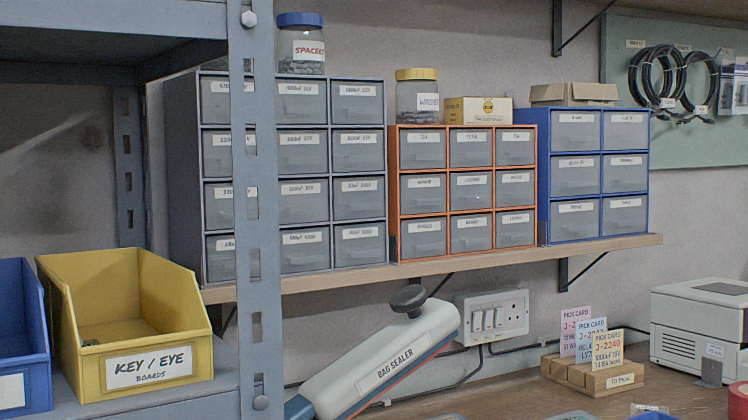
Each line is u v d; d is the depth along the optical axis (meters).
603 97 1.232
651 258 1.573
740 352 1.235
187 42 0.745
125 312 0.784
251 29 0.560
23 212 0.919
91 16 0.502
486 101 1.131
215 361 0.642
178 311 0.662
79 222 0.955
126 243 0.971
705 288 1.357
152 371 0.563
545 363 1.327
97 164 0.962
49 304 0.652
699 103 1.592
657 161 1.531
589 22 1.298
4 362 0.506
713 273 1.695
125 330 0.738
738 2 1.439
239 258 0.567
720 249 1.703
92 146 0.957
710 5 1.466
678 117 1.442
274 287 0.585
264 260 0.578
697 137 1.597
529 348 1.400
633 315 1.555
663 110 1.416
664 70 1.465
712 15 1.586
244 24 0.552
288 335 1.127
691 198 1.632
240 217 0.565
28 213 0.922
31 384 0.520
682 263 1.631
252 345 0.578
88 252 0.759
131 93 0.961
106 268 0.770
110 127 0.967
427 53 1.228
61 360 0.615
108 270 0.771
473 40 1.278
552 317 1.427
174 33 0.532
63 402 0.545
